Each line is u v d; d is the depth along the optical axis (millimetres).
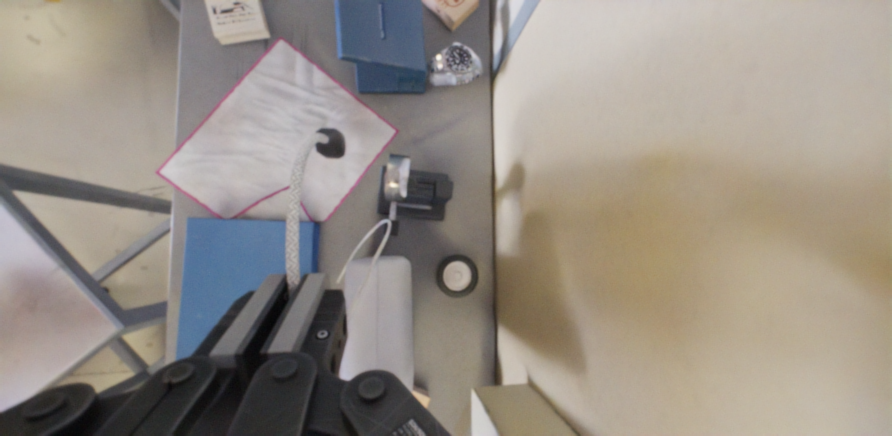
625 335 239
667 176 202
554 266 345
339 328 96
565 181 324
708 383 176
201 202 471
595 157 275
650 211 216
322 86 509
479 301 531
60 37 1237
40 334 544
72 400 63
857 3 119
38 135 1205
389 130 522
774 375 145
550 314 354
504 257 503
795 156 138
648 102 218
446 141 539
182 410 63
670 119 200
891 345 111
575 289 305
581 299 295
